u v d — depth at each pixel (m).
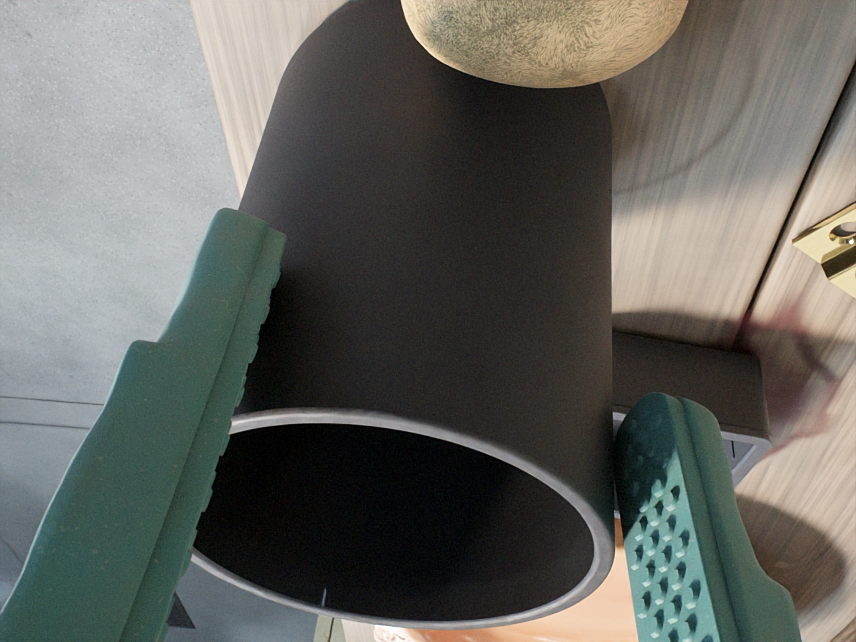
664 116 0.213
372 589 0.191
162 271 1.595
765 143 0.216
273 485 0.193
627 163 0.225
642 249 0.247
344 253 0.148
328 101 0.177
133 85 1.285
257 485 0.190
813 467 0.320
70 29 1.228
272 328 0.142
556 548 0.174
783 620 0.129
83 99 1.317
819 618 0.411
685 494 0.141
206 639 3.075
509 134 0.169
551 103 0.181
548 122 0.177
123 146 1.376
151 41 1.224
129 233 1.528
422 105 0.169
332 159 0.164
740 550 0.135
